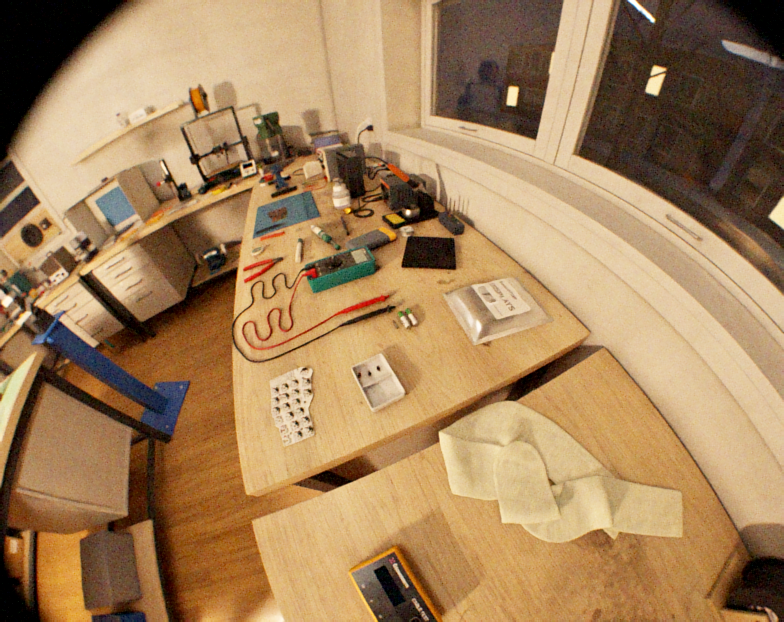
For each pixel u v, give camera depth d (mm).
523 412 376
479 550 269
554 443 347
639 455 330
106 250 893
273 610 674
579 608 215
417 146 751
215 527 836
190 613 581
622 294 382
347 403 384
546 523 283
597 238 375
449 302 505
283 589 228
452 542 276
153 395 1053
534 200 462
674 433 353
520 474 321
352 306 485
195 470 974
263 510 915
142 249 1031
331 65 1102
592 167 436
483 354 440
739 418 232
